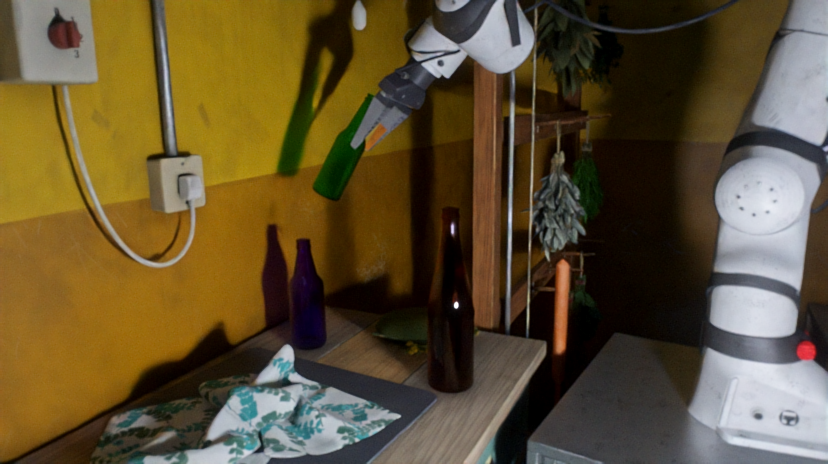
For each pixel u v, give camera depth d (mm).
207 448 712
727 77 1806
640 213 1997
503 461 944
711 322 828
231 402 769
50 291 788
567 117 1632
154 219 932
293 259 1266
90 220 833
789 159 686
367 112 979
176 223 973
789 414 770
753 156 701
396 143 1648
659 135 1924
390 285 1682
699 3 1802
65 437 802
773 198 678
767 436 779
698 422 835
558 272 1151
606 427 828
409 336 1002
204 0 988
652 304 2036
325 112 1329
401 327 1019
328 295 1399
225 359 1047
